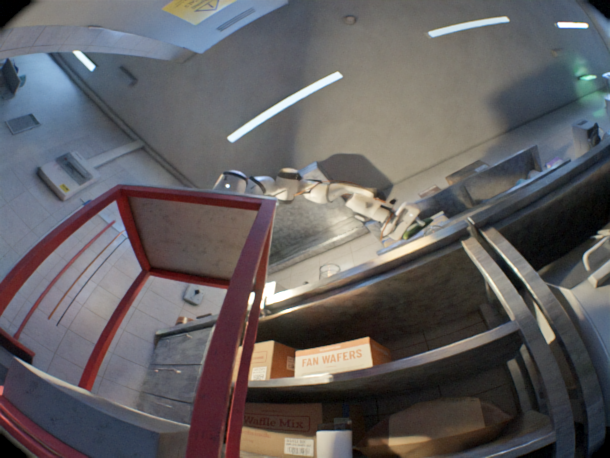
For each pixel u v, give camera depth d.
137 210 0.556
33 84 0.734
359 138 2.019
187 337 1.016
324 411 0.516
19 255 0.656
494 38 1.077
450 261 0.682
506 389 0.535
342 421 0.531
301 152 2.126
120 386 0.762
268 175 2.288
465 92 1.599
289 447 0.415
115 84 1.472
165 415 0.594
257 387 0.576
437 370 0.473
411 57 1.434
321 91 1.725
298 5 1.105
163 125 1.875
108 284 1.130
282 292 0.928
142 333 1.130
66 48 0.343
